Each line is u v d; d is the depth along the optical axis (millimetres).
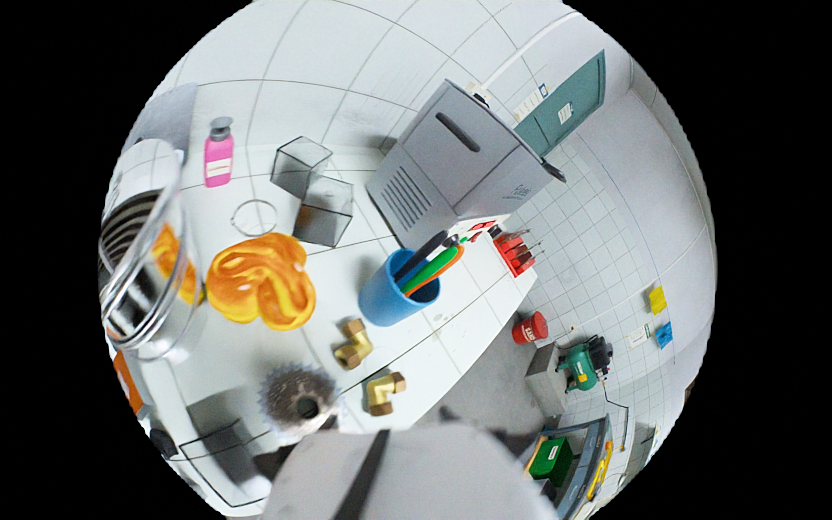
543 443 1211
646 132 773
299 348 251
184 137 195
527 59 430
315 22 175
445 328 406
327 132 466
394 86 426
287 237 276
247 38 126
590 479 465
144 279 60
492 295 551
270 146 386
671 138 496
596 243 1529
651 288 1145
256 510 81
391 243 441
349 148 541
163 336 93
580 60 421
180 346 126
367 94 416
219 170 248
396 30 263
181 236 108
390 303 275
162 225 70
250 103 267
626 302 1376
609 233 1413
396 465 64
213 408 144
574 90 692
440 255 232
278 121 352
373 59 323
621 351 1430
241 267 209
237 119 277
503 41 345
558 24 213
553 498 693
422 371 333
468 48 362
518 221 2035
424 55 357
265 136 364
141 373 84
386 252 422
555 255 1851
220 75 161
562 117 964
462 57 392
